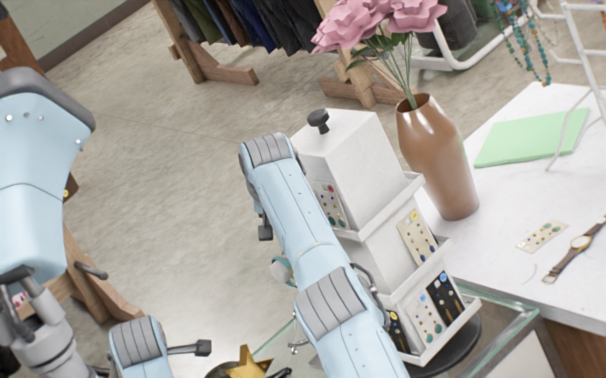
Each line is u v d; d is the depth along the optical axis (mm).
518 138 2775
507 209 2567
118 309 4783
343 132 2068
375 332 1601
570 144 2658
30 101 1130
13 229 1164
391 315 2180
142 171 6038
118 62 7643
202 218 5323
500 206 2588
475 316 2283
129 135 6519
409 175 2158
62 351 1207
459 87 5330
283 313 4406
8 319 1169
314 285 1690
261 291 4599
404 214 2143
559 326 2322
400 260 2147
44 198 1209
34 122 1156
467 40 5421
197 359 4393
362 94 5492
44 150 1192
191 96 6614
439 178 2546
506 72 5259
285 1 5349
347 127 2077
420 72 5629
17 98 1119
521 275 2352
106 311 4913
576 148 2654
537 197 2557
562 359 2387
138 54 7608
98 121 6903
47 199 1216
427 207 2711
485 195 2650
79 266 4765
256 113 6041
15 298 4302
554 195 2536
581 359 2334
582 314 2179
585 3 5499
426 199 2741
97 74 7620
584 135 2685
